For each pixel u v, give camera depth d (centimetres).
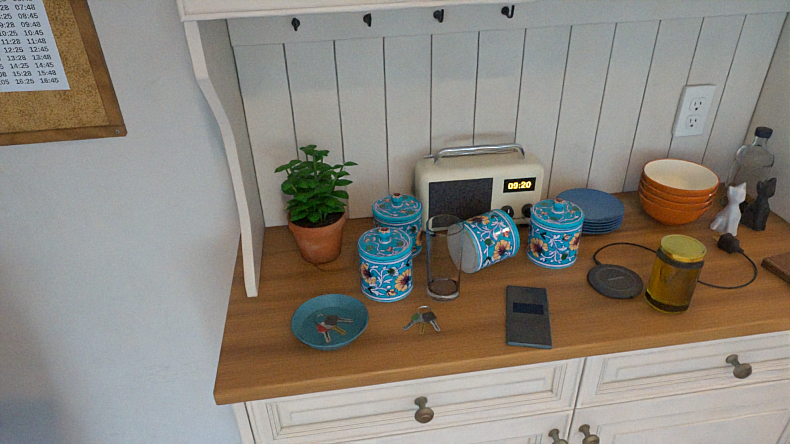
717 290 100.1
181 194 116.4
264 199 118.3
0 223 113.9
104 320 130.6
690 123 121.7
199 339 137.9
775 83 118.0
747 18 112.5
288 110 108.7
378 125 113.1
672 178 121.2
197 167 113.7
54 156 108.2
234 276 107.4
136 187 114.1
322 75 106.1
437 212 113.0
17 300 124.3
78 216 115.6
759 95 122.7
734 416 111.4
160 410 148.9
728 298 98.2
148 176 113.2
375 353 89.1
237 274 107.9
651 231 116.9
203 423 154.0
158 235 120.7
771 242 112.4
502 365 88.9
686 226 118.2
